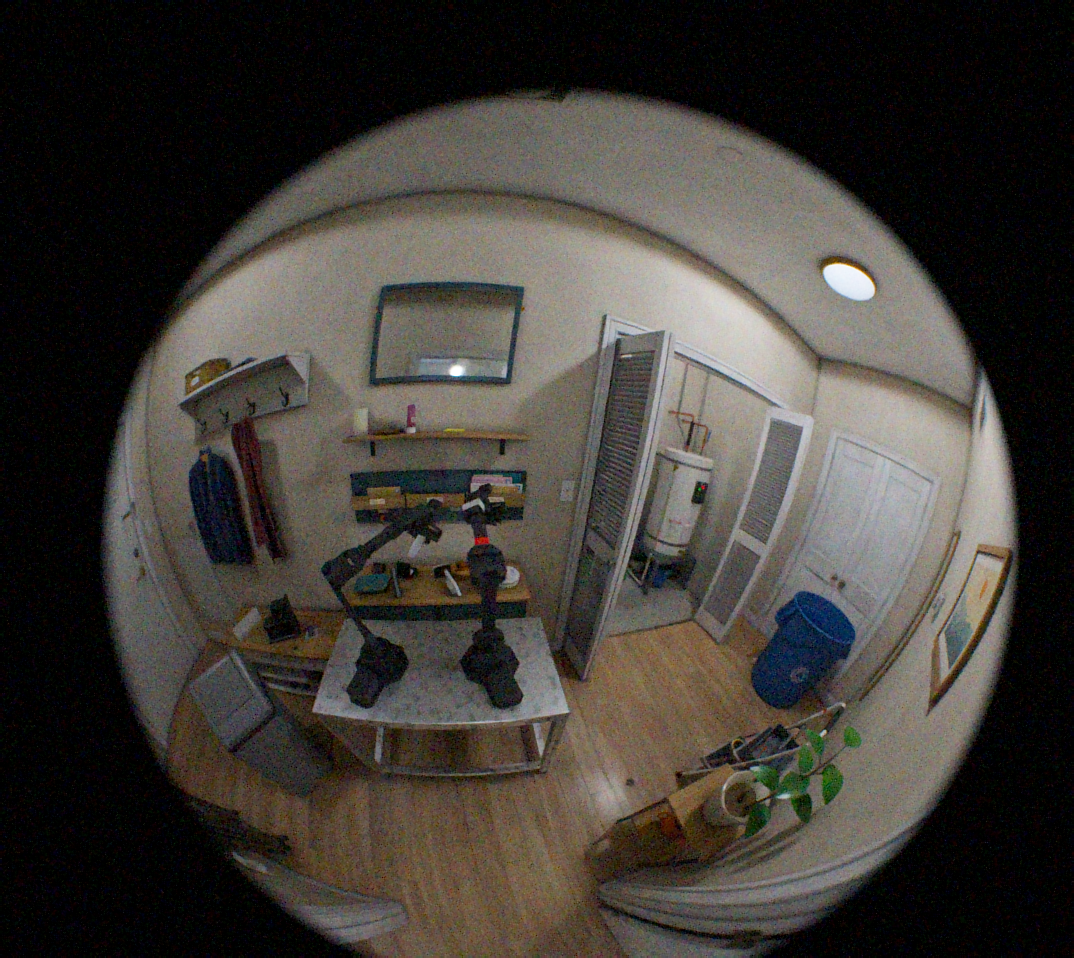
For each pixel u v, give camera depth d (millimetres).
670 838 703
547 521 1458
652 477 2760
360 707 661
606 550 1387
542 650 1050
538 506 1402
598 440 1308
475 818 869
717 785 662
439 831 757
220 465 637
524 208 608
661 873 503
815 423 1615
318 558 1153
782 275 664
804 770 373
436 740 1216
